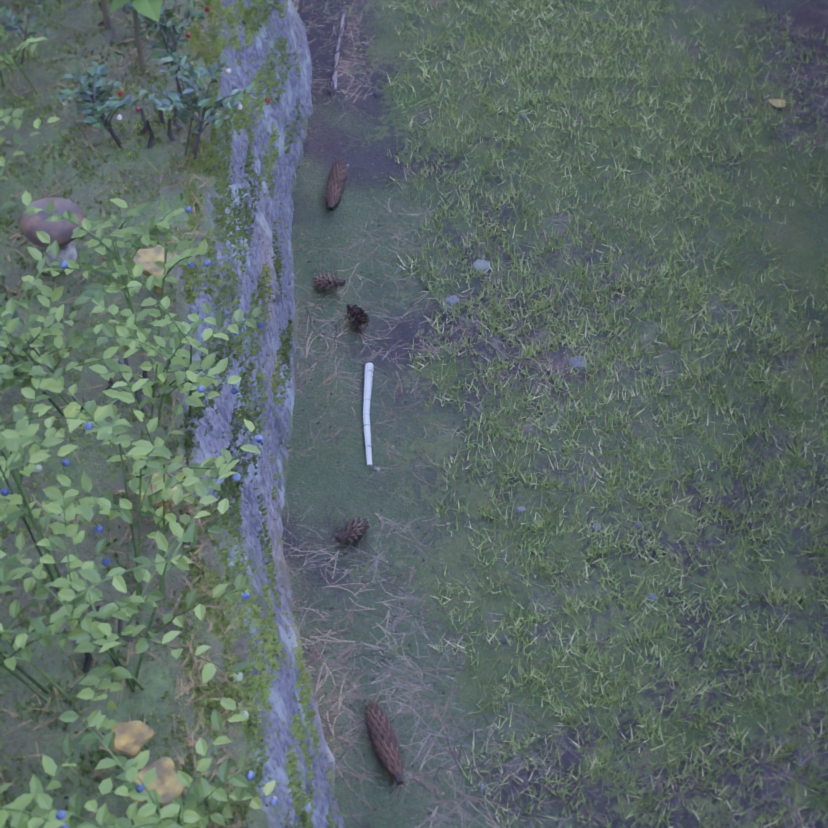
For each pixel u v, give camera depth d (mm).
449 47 3143
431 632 2228
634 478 2397
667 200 2812
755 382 2517
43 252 2276
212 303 2261
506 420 2484
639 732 2107
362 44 3160
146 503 1819
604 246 2741
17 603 1725
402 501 2386
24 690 1829
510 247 2733
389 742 2085
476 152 2908
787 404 2483
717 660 2169
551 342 2583
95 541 1959
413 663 2196
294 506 2387
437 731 2124
